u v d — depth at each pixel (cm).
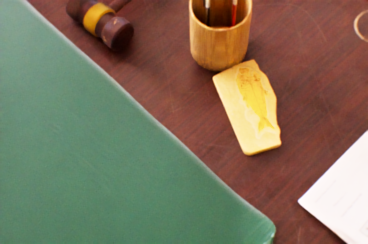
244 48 82.6
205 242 72.9
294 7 89.4
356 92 82.3
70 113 81.8
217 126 80.4
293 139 79.2
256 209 74.4
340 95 82.2
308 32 87.2
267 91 81.8
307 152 78.3
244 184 76.4
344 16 88.4
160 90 83.3
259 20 88.5
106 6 85.4
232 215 74.3
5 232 74.2
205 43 79.0
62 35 88.0
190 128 80.4
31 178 77.5
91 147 79.3
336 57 85.1
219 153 78.5
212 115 81.2
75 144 79.6
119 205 75.4
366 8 88.9
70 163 78.3
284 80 83.5
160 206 75.2
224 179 76.8
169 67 85.1
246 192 75.9
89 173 77.6
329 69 84.2
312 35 87.0
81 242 73.3
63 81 84.3
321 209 73.3
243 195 75.7
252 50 86.0
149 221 74.3
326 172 76.9
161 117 81.3
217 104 82.0
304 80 83.4
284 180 76.5
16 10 90.3
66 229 74.2
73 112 81.9
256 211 74.2
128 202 75.6
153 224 74.1
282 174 76.9
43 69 85.3
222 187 76.1
